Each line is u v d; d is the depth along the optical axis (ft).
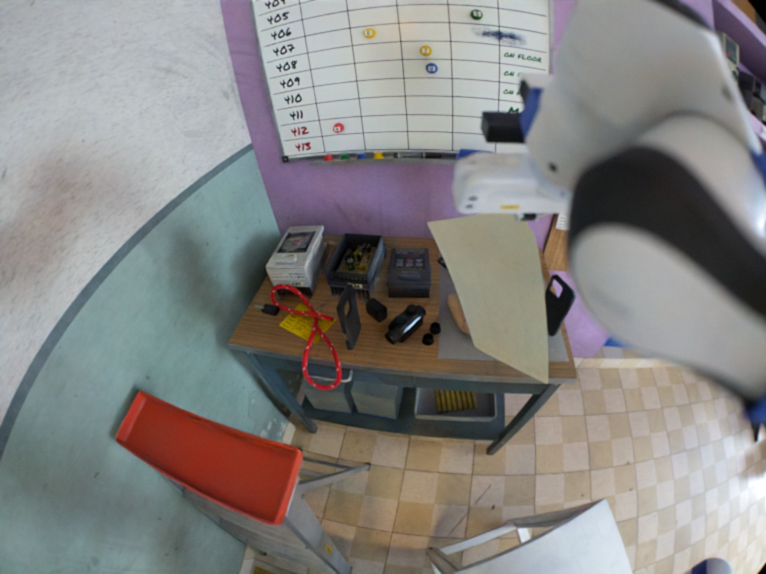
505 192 0.845
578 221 0.325
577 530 1.228
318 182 3.078
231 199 2.667
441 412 3.680
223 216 2.587
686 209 0.170
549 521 1.917
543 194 0.778
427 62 1.940
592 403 3.975
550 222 2.810
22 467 0.572
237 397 2.960
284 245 2.786
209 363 2.520
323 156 2.780
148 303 1.798
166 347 1.985
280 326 2.560
